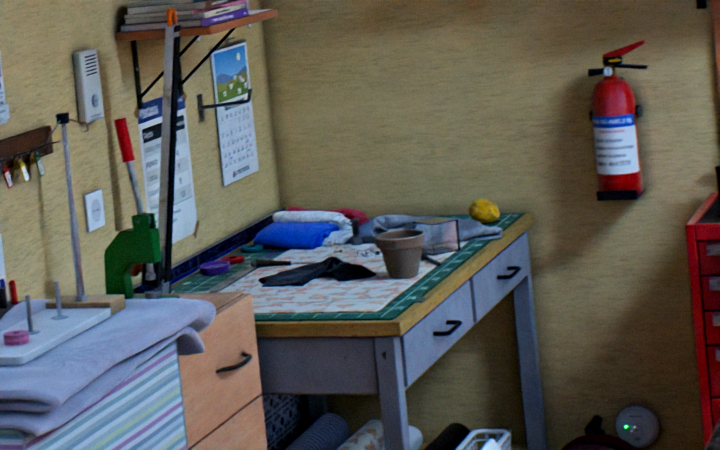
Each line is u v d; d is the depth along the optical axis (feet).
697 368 15.671
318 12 18.319
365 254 16.256
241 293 14.156
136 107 15.820
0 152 13.617
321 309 14.415
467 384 18.088
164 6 15.409
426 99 17.990
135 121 15.796
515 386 17.912
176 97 15.088
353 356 14.038
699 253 15.577
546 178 17.622
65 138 11.037
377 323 13.881
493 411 18.015
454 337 15.188
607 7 17.269
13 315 11.247
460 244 16.375
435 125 17.979
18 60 14.053
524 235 17.435
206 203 17.012
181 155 16.581
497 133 17.760
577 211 17.540
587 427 17.071
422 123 18.026
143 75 15.999
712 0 16.861
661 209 17.248
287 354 14.235
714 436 10.714
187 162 16.686
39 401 9.477
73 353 10.156
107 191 15.235
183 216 16.530
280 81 18.531
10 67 13.937
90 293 14.844
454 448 17.290
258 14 16.188
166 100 15.031
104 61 15.348
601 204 17.450
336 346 14.081
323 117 18.396
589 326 17.594
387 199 18.225
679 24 17.040
